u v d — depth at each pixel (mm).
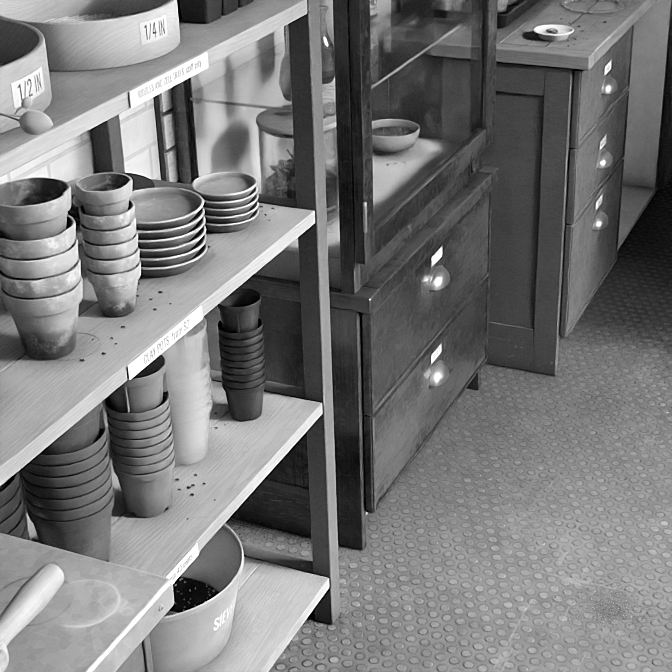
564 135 3281
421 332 2969
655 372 3592
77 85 1723
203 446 2332
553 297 3486
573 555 2879
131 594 1359
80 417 1720
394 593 2780
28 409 1702
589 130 3382
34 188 1791
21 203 1788
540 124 3299
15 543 1443
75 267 1777
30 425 1666
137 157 2576
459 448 3278
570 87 3224
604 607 2721
